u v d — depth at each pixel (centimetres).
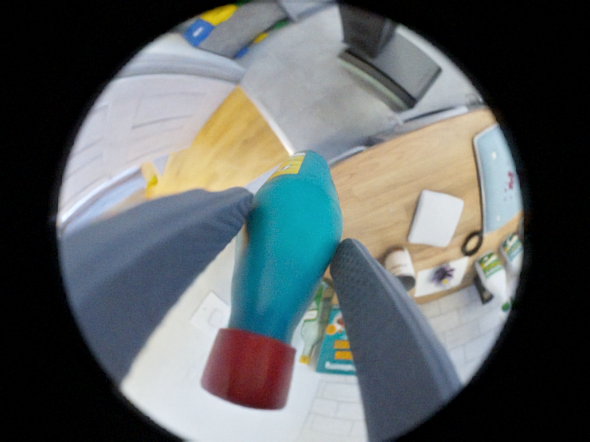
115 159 56.8
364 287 5.5
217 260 34.4
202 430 9.9
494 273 17.2
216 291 31.4
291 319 6.0
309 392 38.0
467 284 32.7
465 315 26.4
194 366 19.8
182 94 62.8
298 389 35.5
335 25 41.2
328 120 95.8
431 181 25.2
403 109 66.6
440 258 33.5
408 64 35.0
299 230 7.5
